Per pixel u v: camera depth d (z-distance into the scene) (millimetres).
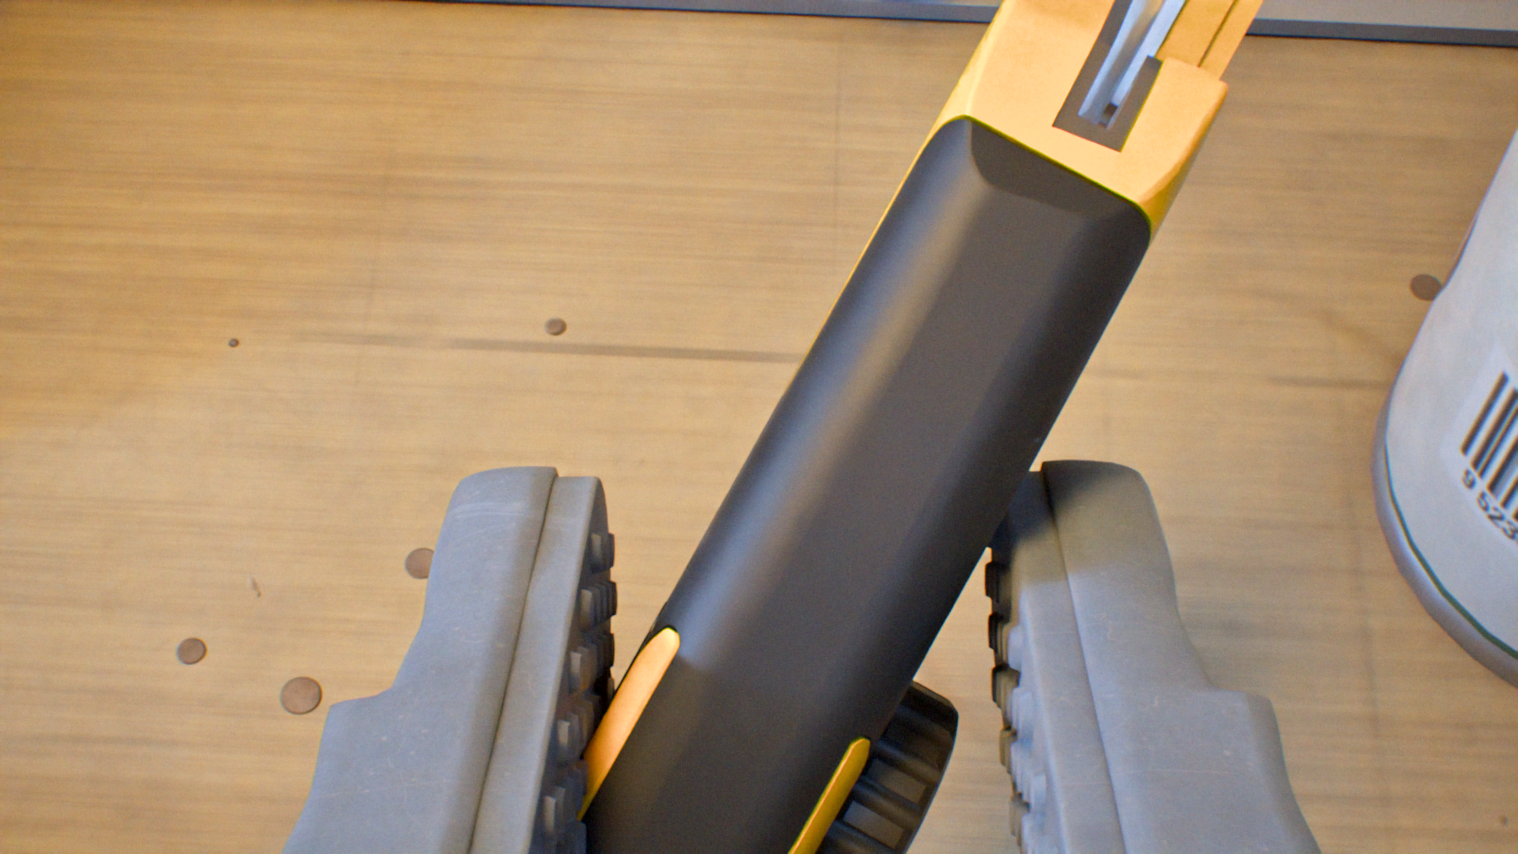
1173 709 136
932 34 297
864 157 287
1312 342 273
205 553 257
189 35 297
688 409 267
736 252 279
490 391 269
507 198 283
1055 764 133
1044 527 160
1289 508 261
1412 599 255
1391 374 270
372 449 264
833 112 290
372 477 262
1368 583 256
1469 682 250
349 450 264
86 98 291
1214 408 268
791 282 277
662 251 279
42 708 247
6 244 279
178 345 272
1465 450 235
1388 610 254
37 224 281
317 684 249
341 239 280
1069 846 126
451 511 167
